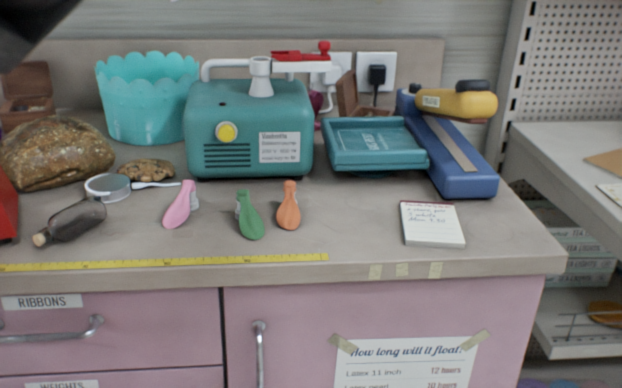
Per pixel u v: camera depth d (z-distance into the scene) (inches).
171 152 40.66
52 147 34.55
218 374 33.34
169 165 37.16
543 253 30.43
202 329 31.67
